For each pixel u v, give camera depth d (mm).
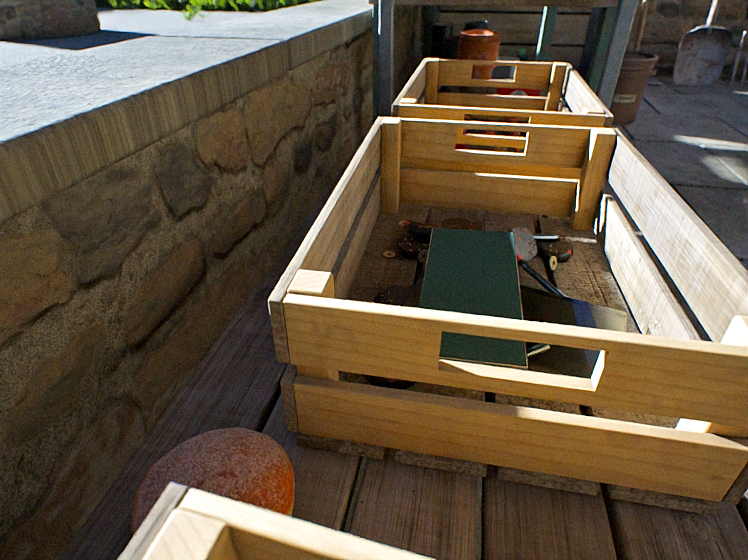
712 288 314
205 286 585
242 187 660
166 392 511
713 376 237
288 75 783
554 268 512
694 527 290
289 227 850
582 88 744
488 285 411
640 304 423
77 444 404
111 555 277
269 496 254
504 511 299
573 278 500
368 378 372
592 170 548
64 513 385
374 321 260
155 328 493
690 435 267
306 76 877
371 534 287
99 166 364
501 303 390
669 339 238
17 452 356
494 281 416
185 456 265
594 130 536
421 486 313
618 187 505
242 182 661
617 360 243
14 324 336
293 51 717
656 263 548
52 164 321
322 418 313
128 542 283
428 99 980
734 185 1533
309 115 915
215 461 260
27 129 311
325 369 301
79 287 393
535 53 2309
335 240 385
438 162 674
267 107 693
